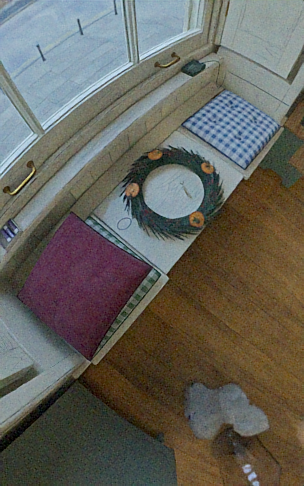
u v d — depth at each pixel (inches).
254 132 28.66
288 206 47.92
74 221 21.51
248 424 26.22
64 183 21.52
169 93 25.02
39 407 25.49
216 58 27.53
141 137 30.63
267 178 49.58
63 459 16.37
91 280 19.14
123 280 19.71
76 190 26.00
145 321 41.30
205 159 28.24
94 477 16.29
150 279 23.74
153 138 30.16
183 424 35.95
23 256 24.68
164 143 29.96
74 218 21.93
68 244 20.04
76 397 29.73
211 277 43.64
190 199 27.86
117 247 21.82
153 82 23.99
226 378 38.58
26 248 24.31
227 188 28.39
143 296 23.92
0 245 19.75
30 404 10.86
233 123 28.93
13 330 16.95
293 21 16.54
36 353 16.86
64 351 21.18
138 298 23.28
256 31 20.90
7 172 17.21
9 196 19.24
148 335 40.63
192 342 40.43
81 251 19.96
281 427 35.22
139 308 24.49
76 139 21.13
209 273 43.83
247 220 46.77
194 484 31.48
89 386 37.61
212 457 33.65
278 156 43.46
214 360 39.54
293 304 42.36
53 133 18.96
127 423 31.89
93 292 18.93
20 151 17.45
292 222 46.95
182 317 41.62
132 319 24.17
